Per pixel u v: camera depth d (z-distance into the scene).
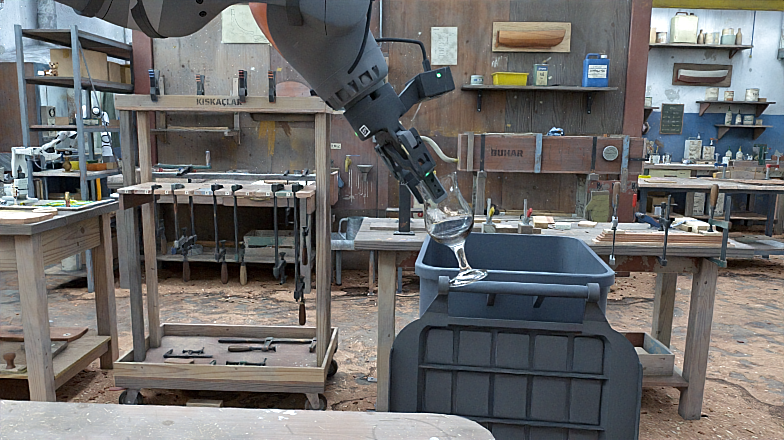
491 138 4.327
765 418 2.575
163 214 5.044
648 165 7.103
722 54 7.653
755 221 8.012
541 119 4.851
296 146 4.925
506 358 1.540
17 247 2.276
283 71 4.825
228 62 4.821
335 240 4.345
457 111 4.853
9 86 6.346
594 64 4.591
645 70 4.740
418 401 1.570
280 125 4.899
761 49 7.632
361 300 4.277
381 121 0.762
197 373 2.487
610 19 4.709
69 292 4.320
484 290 1.479
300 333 2.980
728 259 5.827
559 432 1.537
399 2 4.718
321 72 0.742
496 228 2.451
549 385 1.531
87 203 2.805
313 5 0.674
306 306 4.111
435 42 4.762
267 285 4.584
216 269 5.034
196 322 3.736
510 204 4.974
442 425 0.976
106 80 4.589
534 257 2.118
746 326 3.830
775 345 3.490
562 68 4.780
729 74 7.676
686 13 7.459
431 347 1.563
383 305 2.474
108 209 2.812
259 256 4.542
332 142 4.567
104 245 2.845
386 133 0.774
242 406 2.633
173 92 4.870
